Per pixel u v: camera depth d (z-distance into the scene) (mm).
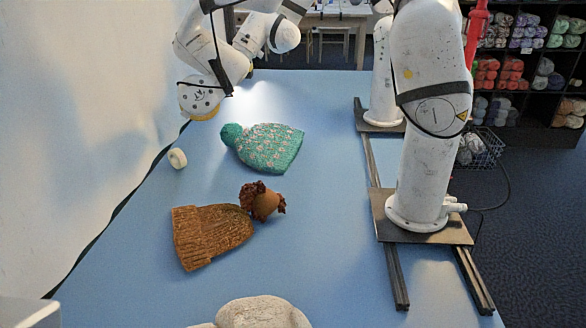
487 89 2530
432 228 685
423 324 550
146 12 899
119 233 728
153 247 694
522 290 1578
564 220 1984
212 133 1126
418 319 557
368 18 5832
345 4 4178
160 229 738
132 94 851
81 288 611
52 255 602
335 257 669
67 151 633
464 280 623
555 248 1799
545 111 2667
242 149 946
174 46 638
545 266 1698
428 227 687
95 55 707
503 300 1533
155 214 780
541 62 2412
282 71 1706
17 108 532
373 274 634
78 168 660
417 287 610
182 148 1041
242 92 1453
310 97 1402
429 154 617
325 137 1100
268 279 625
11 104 520
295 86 1516
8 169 514
